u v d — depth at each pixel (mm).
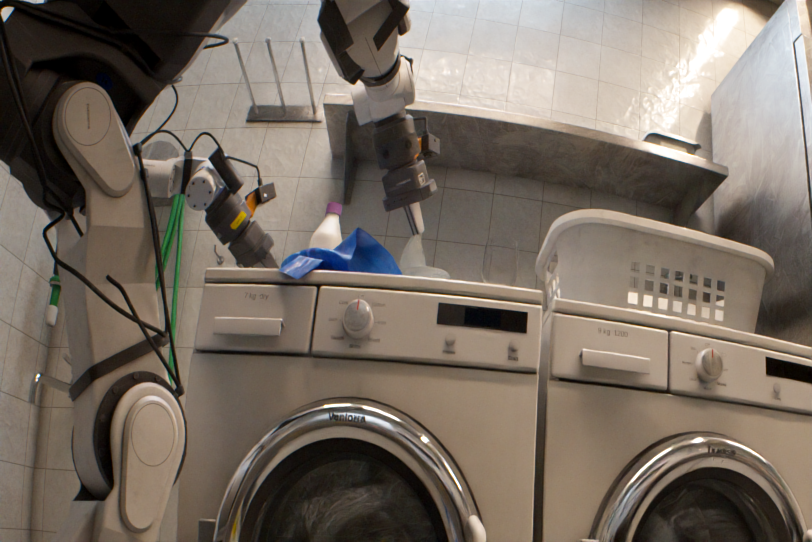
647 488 940
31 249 807
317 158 1313
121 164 412
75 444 466
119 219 430
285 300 748
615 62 1693
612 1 1705
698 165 1507
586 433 955
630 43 1721
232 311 711
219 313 702
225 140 1194
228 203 863
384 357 812
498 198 1522
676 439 988
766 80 1451
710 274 1216
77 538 421
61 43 299
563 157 1466
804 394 1129
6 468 807
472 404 865
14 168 313
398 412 797
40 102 299
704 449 985
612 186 1614
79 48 324
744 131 1575
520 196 1548
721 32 1879
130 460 467
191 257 1161
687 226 1754
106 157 390
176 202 1087
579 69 1641
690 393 1031
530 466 896
